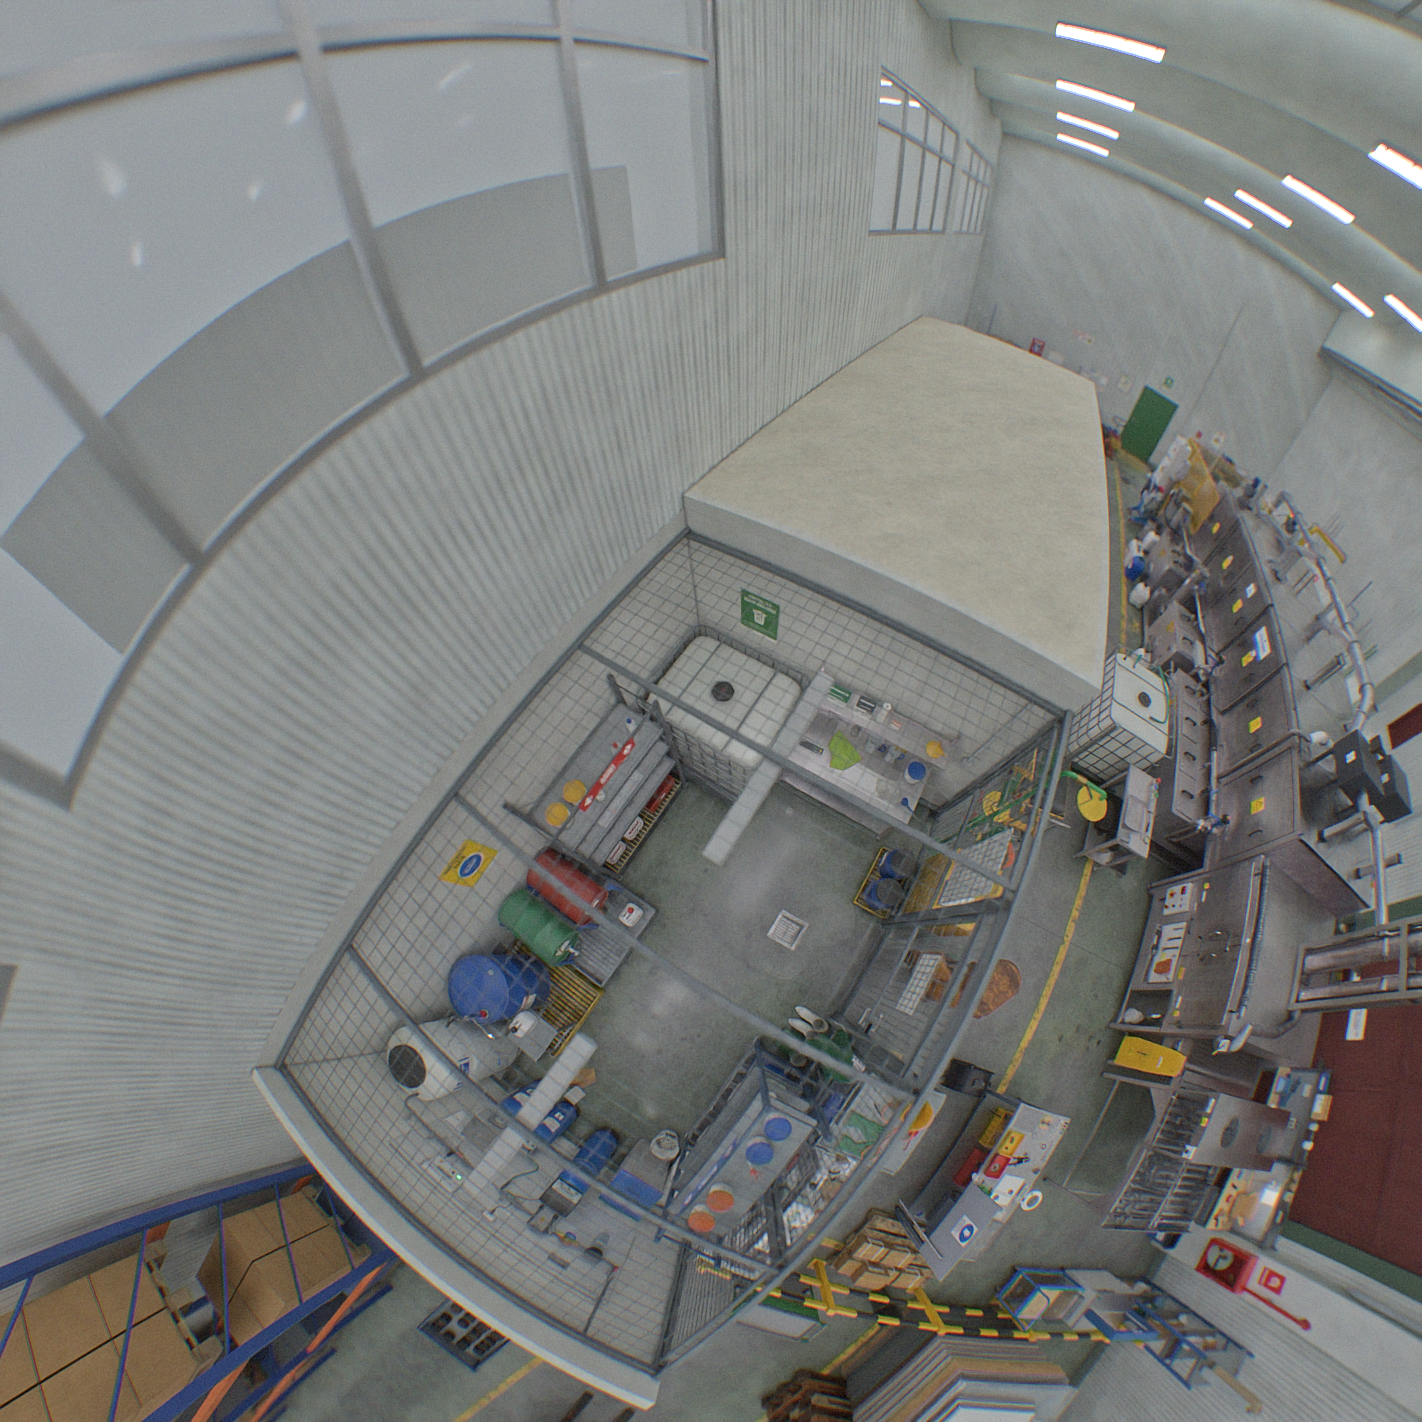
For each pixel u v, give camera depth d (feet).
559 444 6.250
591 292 4.977
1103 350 23.298
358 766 5.579
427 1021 9.783
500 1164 4.666
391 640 5.352
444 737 7.058
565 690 9.725
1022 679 8.386
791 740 8.285
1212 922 8.522
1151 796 11.876
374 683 5.346
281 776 4.373
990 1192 6.680
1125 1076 9.520
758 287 7.693
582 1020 11.806
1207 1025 6.451
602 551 8.554
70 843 1.340
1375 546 7.675
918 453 10.778
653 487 8.896
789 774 15.228
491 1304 2.594
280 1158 4.355
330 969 5.898
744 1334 5.736
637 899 13.462
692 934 13.516
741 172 5.043
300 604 3.882
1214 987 6.984
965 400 12.704
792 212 6.761
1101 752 13.817
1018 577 8.576
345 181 1.444
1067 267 19.572
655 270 5.551
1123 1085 9.350
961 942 12.936
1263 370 13.459
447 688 6.703
